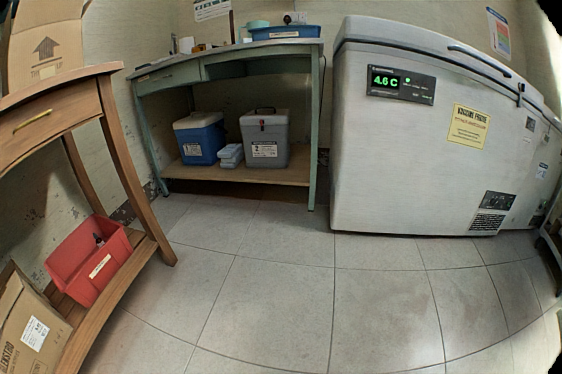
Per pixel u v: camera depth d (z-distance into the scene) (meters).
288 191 1.189
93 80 0.320
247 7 0.932
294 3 0.856
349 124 0.586
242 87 1.281
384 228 0.779
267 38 0.612
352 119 0.575
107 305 0.414
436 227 0.711
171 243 0.862
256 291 0.655
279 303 0.611
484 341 0.287
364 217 0.771
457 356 0.303
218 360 0.442
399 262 0.692
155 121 1.115
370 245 0.791
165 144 1.248
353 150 0.631
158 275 0.704
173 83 0.770
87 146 0.667
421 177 0.614
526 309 0.247
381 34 0.399
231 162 1.088
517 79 0.247
